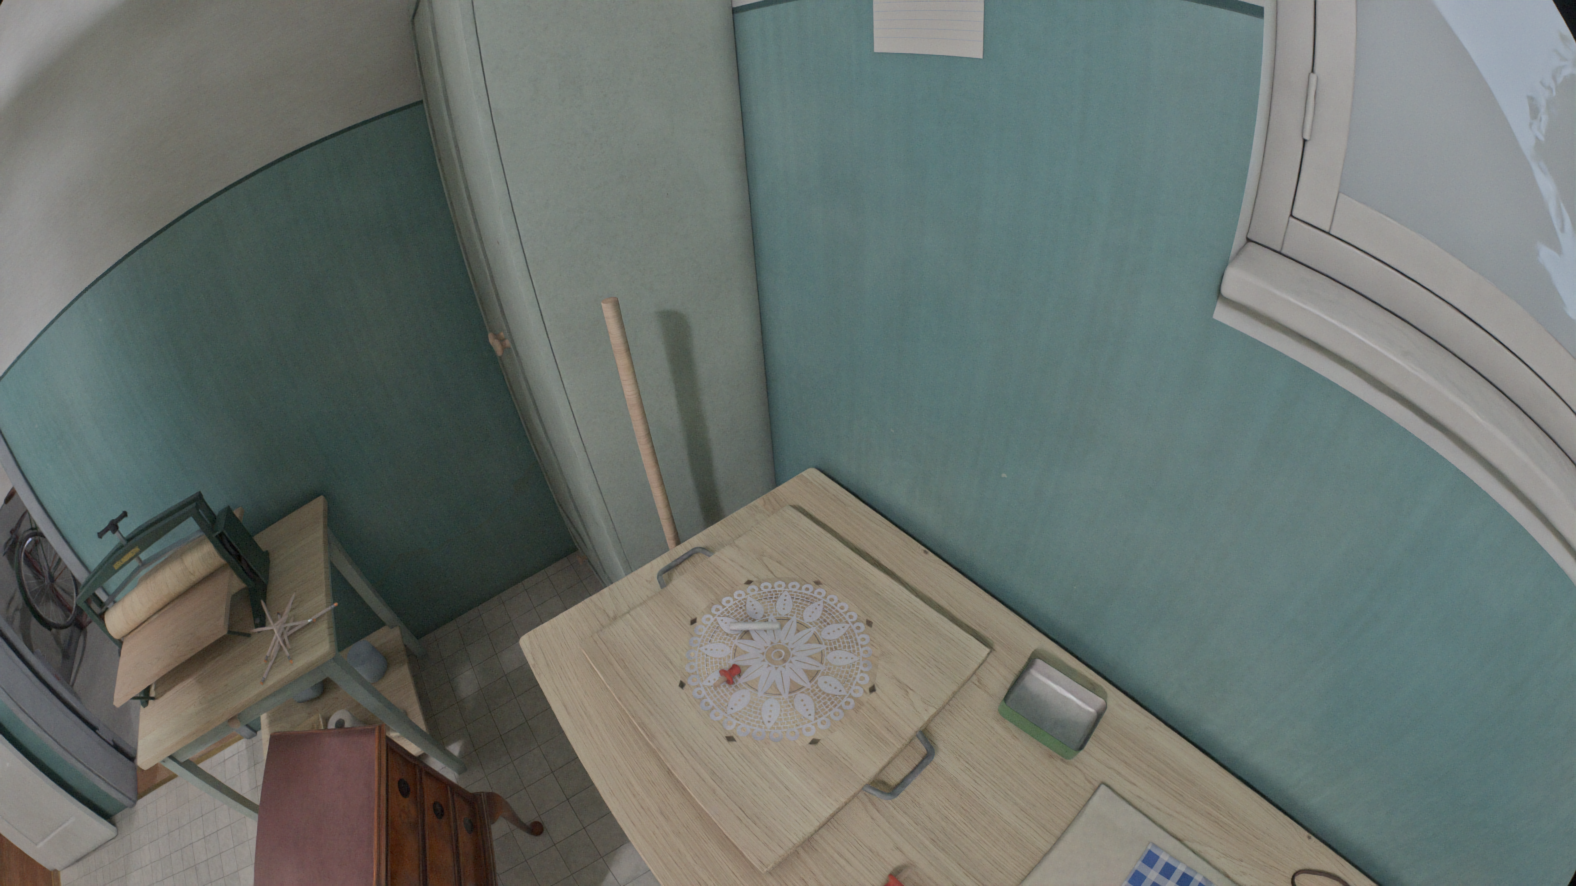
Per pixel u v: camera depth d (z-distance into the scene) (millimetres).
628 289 798
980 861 495
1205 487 454
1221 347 386
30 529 960
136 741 1023
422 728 1208
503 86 527
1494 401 171
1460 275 196
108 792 665
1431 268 226
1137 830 470
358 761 660
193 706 658
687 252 831
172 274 694
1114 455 538
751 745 620
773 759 604
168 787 938
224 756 1146
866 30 514
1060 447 598
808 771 588
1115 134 375
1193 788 497
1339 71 221
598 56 578
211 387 885
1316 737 381
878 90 553
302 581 969
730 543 884
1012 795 553
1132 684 632
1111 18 311
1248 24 219
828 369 905
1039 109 421
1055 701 640
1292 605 394
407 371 1282
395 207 1057
